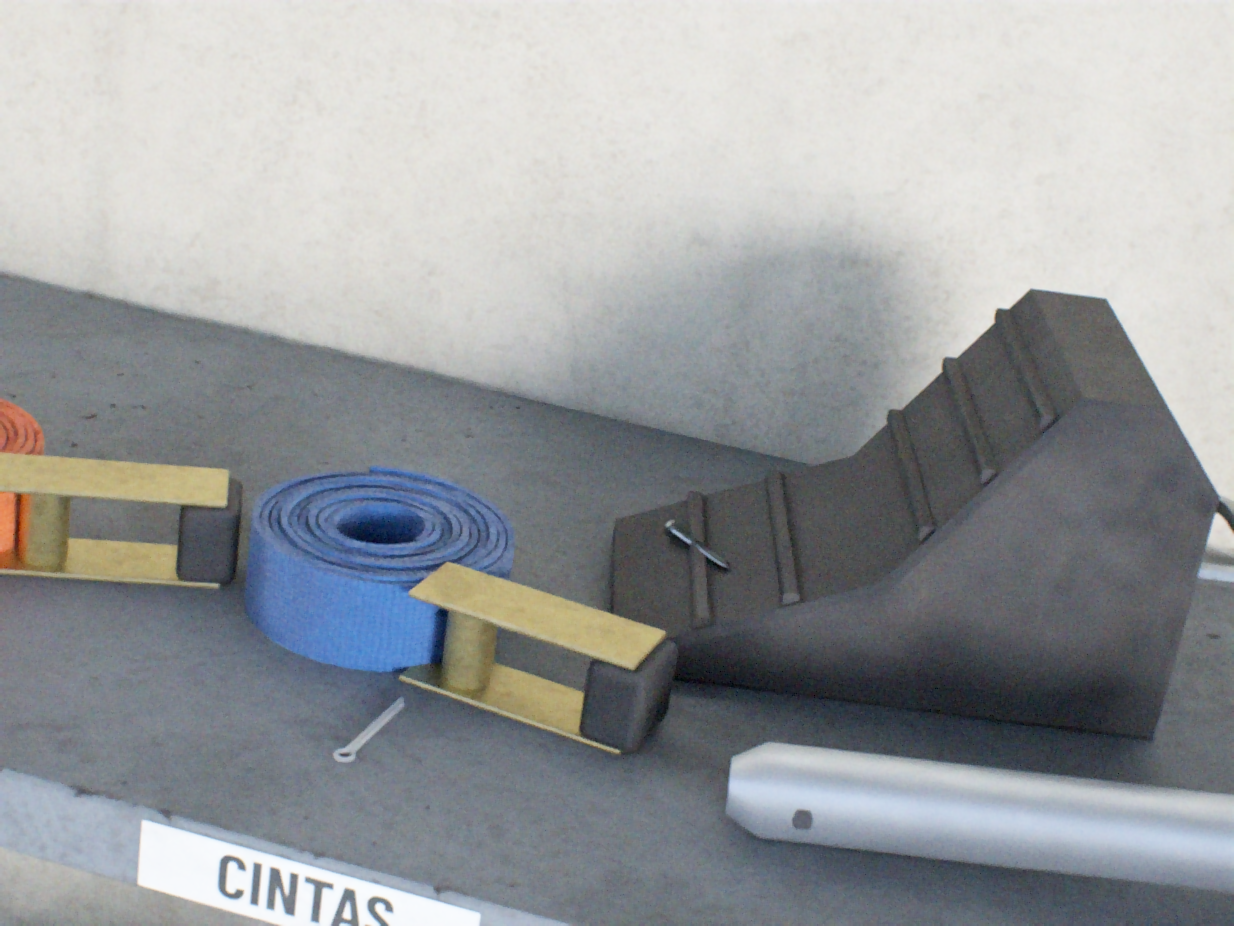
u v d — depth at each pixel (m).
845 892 0.710
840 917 0.697
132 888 1.242
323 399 1.014
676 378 1.046
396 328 1.075
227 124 1.060
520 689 0.794
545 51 1.006
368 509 0.841
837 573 0.819
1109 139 0.954
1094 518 0.788
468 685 0.789
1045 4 0.941
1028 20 0.945
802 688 0.818
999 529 0.791
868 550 0.828
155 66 1.059
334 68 1.035
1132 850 0.709
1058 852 0.711
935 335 1.006
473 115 1.026
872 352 1.017
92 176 1.089
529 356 1.062
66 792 0.705
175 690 0.767
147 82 1.063
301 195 1.063
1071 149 0.960
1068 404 0.779
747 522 0.881
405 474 0.869
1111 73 0.944
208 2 1.040
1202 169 0.949
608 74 1.002
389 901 0.686
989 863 0.719
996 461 0.794
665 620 0.827
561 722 0.777
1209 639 0.912
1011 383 0.830
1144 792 0.718
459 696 0.784
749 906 0.696
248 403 0.998
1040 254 0.980
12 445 0.846
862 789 0.714
